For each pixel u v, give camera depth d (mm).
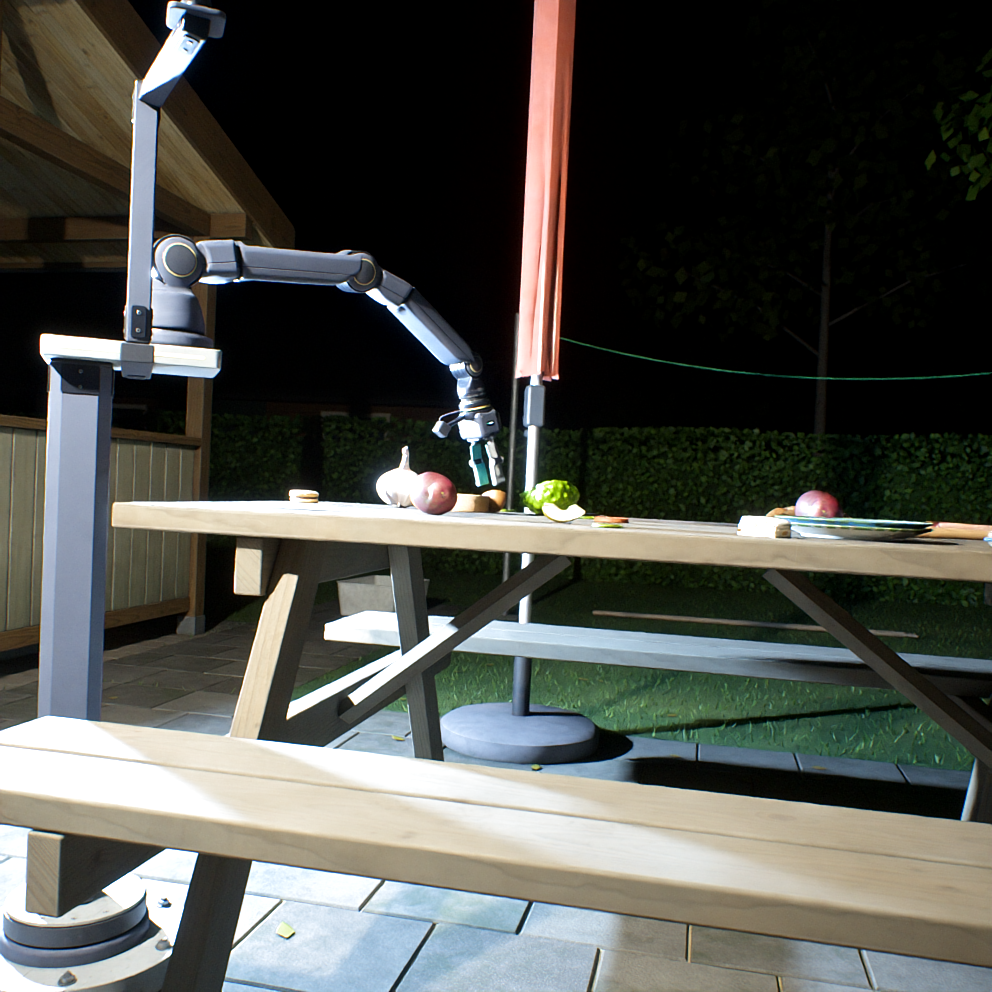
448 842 938
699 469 8365
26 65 3753
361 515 1411
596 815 1038
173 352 1482
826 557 1234
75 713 1485
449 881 919
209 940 1242
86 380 1469
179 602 4605
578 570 8686
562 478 8631
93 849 1066
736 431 8308
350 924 1721
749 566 1256
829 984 1585
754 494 8328
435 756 2277
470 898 1851
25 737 1231
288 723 1558
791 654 2195
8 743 1204
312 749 1239
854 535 1338
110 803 1004
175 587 4585
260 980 1515
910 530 1315
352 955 1609
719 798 1116
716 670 2115
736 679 4217
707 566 8352
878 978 1612
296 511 1450
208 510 1431
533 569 1683
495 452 1899
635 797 1105
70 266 5388
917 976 1625
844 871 912
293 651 1451
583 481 8573
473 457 1941
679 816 1047
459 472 8886
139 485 4245
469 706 3152
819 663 2090
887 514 8008
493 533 1333
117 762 1145
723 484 8300
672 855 932
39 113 4051
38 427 3539
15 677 3588
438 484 1539
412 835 953
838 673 2058
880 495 8096
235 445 9368
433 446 9014
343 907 1792
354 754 1225
